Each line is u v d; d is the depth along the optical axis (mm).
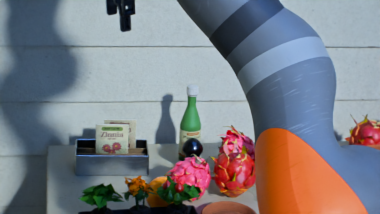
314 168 1159
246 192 2110
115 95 2301
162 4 2231
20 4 2176
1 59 2222
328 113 1213
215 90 2339
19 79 2247
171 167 2216
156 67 2292
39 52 2231
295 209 1145
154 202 1959
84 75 2270
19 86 2253
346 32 2333
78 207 1998
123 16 1713
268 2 1257
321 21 2312
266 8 1250
